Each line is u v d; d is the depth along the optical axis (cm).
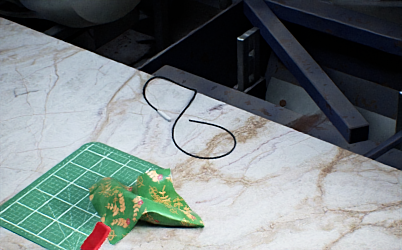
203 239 171.2
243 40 235.4
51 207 179.6
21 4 305.1
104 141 197.0
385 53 271.0
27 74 219.8
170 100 208.9
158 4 345.6
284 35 257.0
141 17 379.7
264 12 268.1
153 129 200.0
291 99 295.8
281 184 183.4
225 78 282.8
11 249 170.8
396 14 386.3
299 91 294.7
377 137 280.6
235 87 244.9
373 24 259.3
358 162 188.4
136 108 206.7
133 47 371.6
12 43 231.8
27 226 175.4
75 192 183.1
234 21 276.3
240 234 172.0
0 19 242.0
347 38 262.3
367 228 172.3
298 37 289.1
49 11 295.4
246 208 177.9
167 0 372.2
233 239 170.9
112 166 189.5
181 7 377.0
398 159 217.7
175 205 178.3
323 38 282.8
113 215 173.2
